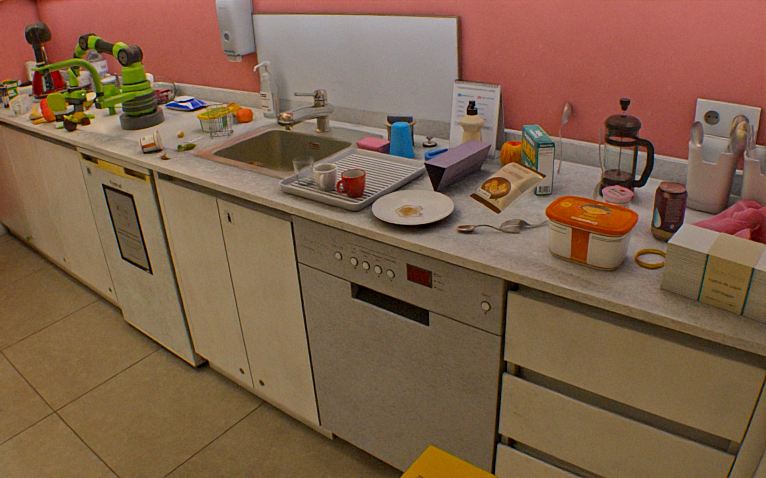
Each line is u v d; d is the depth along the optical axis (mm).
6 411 2054
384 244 1338
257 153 2070
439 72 1771
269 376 1909
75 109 2450
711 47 1271
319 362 1684
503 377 1257
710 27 1256
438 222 1333
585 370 1112
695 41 1291
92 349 2415
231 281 1833
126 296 2438
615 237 1052
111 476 1772
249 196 1572
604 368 1082
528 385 1219
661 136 1429
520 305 1159
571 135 1591
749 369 890
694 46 1296
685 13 1282
